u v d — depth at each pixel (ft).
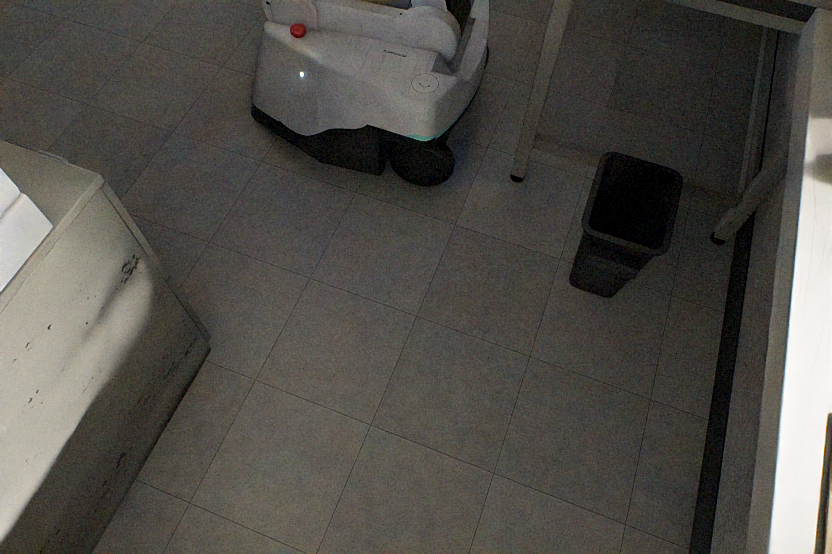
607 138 6.272
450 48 5.034
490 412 4.860
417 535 4.411
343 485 4.567
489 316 5.268
